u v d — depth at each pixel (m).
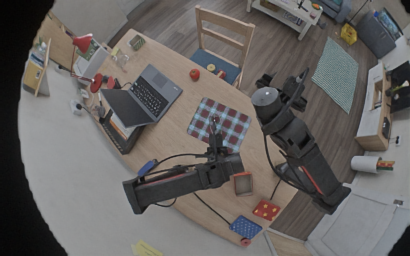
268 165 0.706
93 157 0.495
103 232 0.222
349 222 0.842
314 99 1.529
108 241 0.206
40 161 0.136
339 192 0.249
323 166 0.267
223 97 0.762
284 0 1.247
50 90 0.380
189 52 1.623
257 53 1.618
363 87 1.574
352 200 1.023
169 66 0.795
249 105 0.755
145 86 0.759
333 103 1.524
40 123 0.210
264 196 0.679
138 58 0.811
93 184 0.366
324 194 0.258
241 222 0.610
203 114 0.746
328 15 1.823
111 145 0.742
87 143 0.524
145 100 0.743
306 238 1.237
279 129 0.300
